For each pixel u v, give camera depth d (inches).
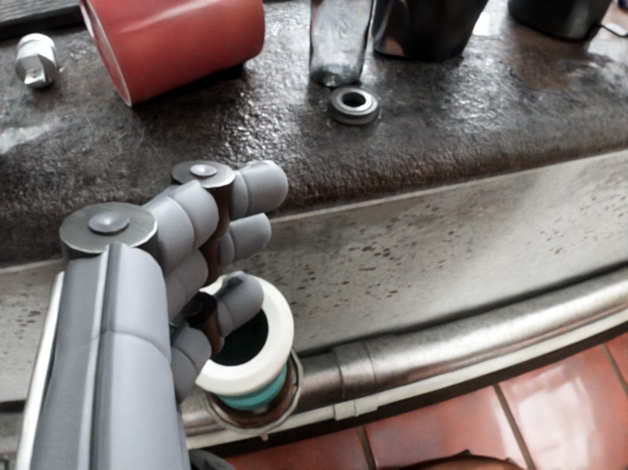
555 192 10.94
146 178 8.46
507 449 28.55
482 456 20.77
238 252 3.39
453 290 15.83
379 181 8.79
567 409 30.04
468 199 10.03
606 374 31.55
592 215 13.19
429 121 9.48
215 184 2.61
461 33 10.55
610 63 11.33
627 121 9.68
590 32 11.71
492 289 17.17
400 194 9.12
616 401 29.89
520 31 12.42
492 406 30.78
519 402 30.81
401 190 9.05
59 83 10.91
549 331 17.68
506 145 9.15
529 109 9.77
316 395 16.08
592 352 32.98
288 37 12.12
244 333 10.10
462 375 22.26
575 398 30.55
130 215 2.08
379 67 10.99
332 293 13.07
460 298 17.01
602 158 10.02
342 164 8.71
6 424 14.74
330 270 11.59
